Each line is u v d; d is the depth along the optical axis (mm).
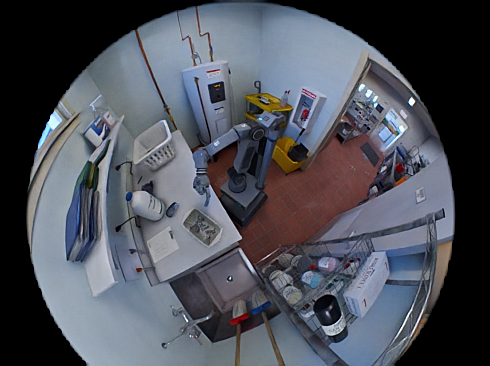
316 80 600
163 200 777
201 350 449
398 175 932
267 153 636
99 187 256
